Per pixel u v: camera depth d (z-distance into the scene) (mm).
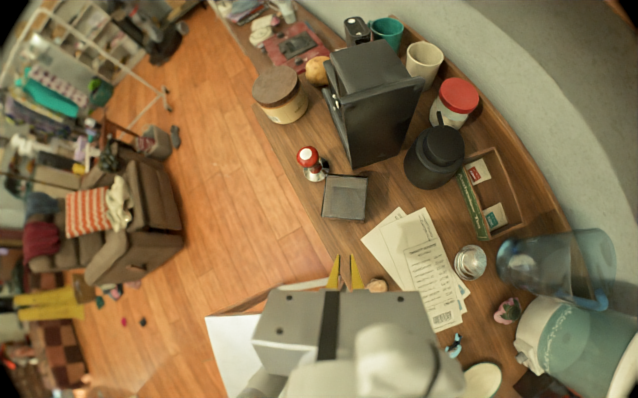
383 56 246
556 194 305
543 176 305
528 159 318
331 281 212
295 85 403
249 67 1688
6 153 1149
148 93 2036
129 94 2188
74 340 1699
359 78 246
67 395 1602
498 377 297
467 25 292
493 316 337
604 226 205
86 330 1737
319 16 871
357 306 158
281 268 1325
